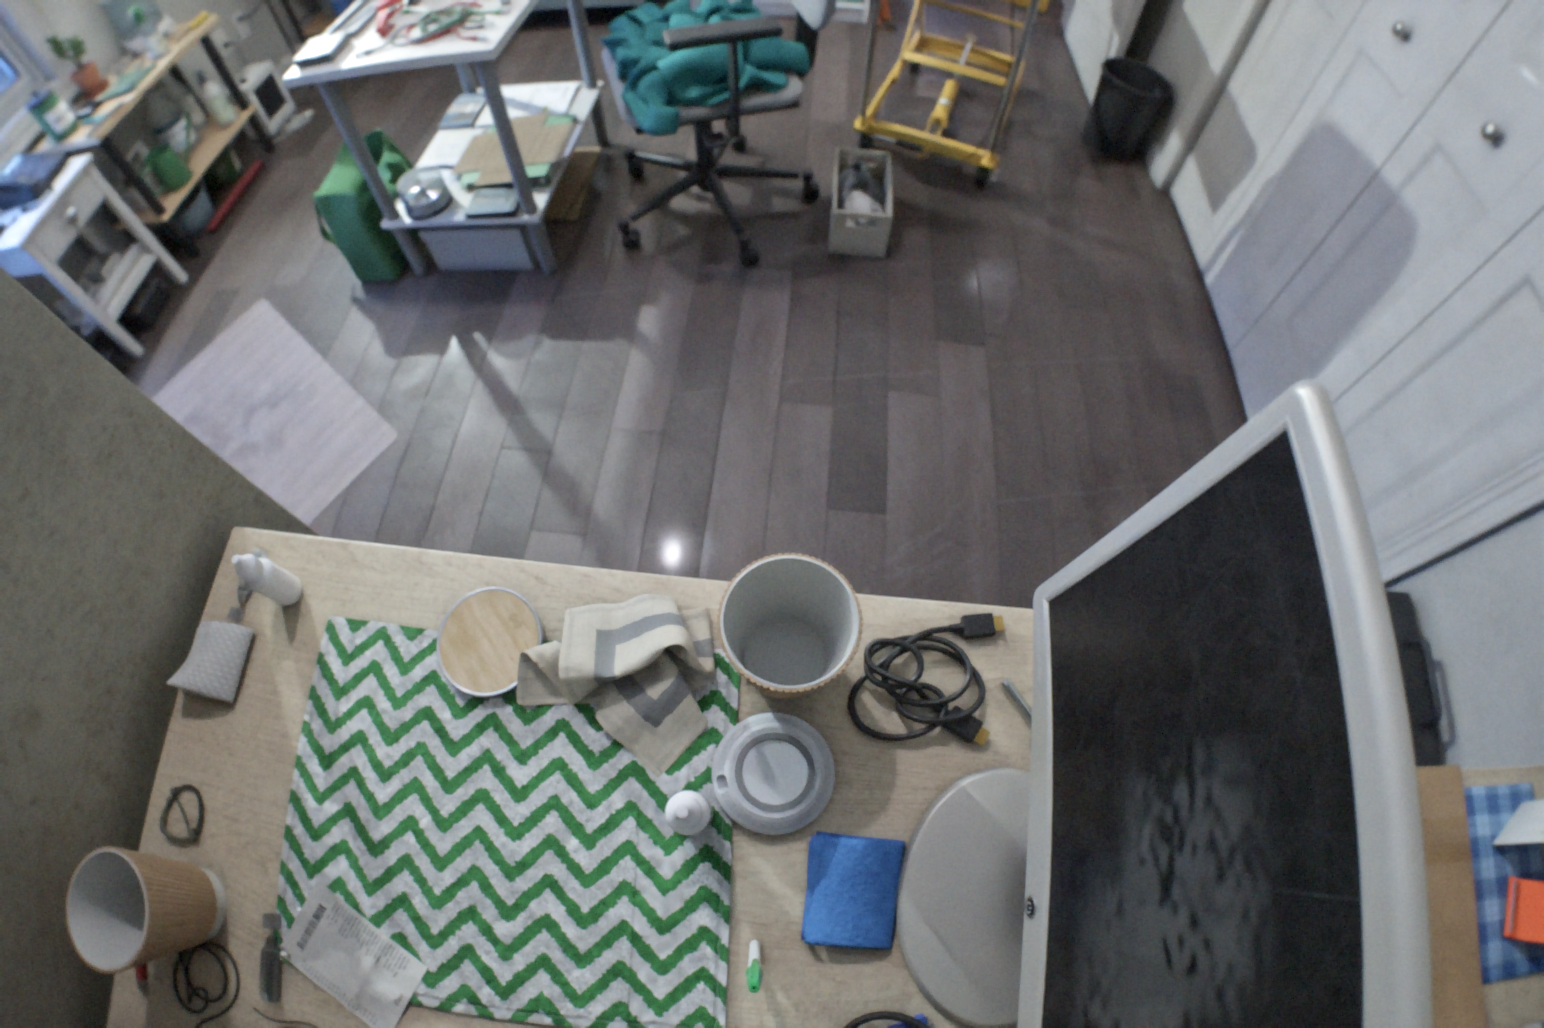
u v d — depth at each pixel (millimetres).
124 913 420
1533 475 699
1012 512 1453
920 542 1425
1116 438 1534
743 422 1547
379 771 531
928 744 546
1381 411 1080
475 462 1512
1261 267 1472
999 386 1591
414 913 483
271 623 588
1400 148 955
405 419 1566
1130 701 356
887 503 1462
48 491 421
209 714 549
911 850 502
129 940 407
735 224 1683
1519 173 702
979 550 1417
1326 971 181
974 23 2405
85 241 1608
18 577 396
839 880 492
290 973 458
